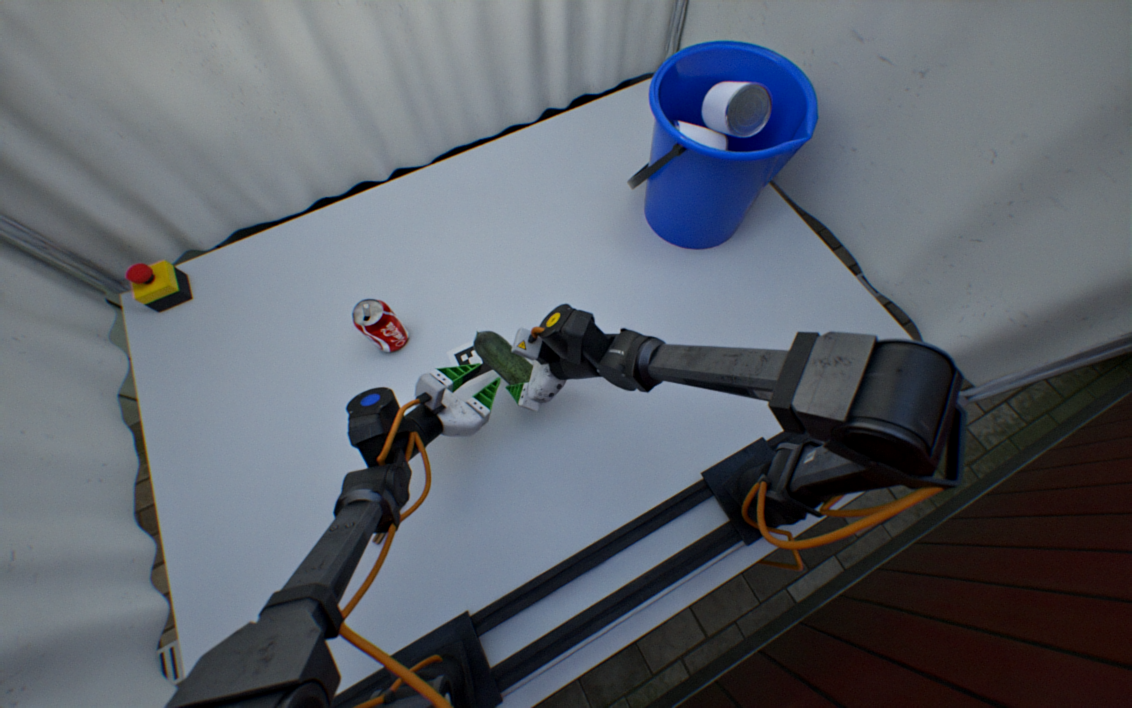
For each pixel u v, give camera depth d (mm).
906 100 672
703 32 964
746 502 596
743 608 1370
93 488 670
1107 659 638
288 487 732
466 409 625
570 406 780
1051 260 596
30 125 634
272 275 889
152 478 740
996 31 550
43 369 683
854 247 880
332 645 646
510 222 933
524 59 904
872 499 1487
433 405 565
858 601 1185
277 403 787
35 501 590
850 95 735
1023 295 636
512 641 646
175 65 651
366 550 694
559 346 546
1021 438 1560
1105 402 1530
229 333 841
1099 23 470
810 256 893
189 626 657
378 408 515
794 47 795
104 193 753
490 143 1019
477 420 623
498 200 956
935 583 1064
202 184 819
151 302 832
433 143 972
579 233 921
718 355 416
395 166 986
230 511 719
